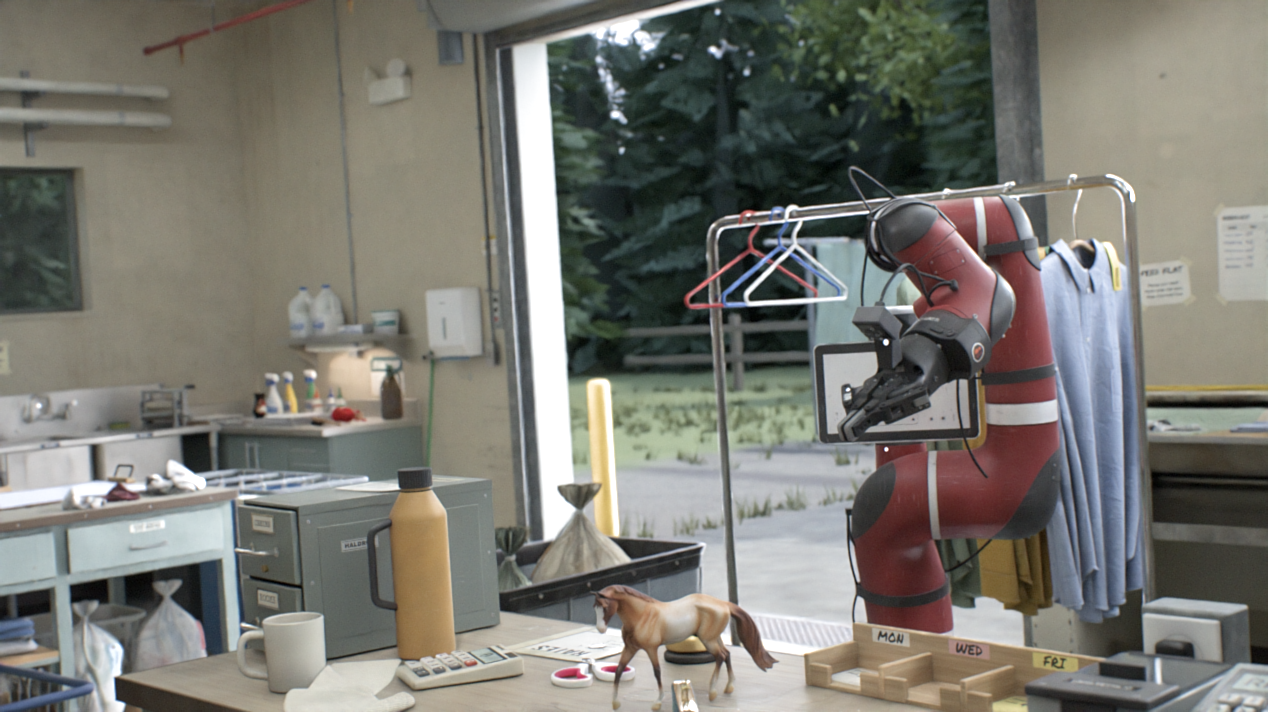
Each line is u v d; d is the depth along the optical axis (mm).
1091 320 3320
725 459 4053
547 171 7960
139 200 9234
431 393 8391
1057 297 3221
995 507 2440
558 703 1990
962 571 3481
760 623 7017
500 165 7798
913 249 2055
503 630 2470
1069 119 5690
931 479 2466
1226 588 5302
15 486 8092
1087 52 5623
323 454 8201
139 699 2258
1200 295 5382
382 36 8595
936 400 2570
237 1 9474
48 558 5094
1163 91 5429
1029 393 2428
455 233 8254
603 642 2329
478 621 2481
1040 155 5775
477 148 8080
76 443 8281
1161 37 5422
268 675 2147
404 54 8465
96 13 9080
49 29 8891
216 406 9510
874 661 2033
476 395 8217
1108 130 5585
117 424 8985
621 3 7164
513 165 7877
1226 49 5262
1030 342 2425
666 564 4585
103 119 8881
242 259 9679
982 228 2421
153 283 9283
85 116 8807
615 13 7180
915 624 2555
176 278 9382
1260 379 5253
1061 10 5685
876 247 2218
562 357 8002
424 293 8477
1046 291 3194
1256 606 5232
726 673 2094
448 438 8410
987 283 2050
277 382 9578
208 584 6032
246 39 9575
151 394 9028
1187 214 5397
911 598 2549
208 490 5565
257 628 2322
